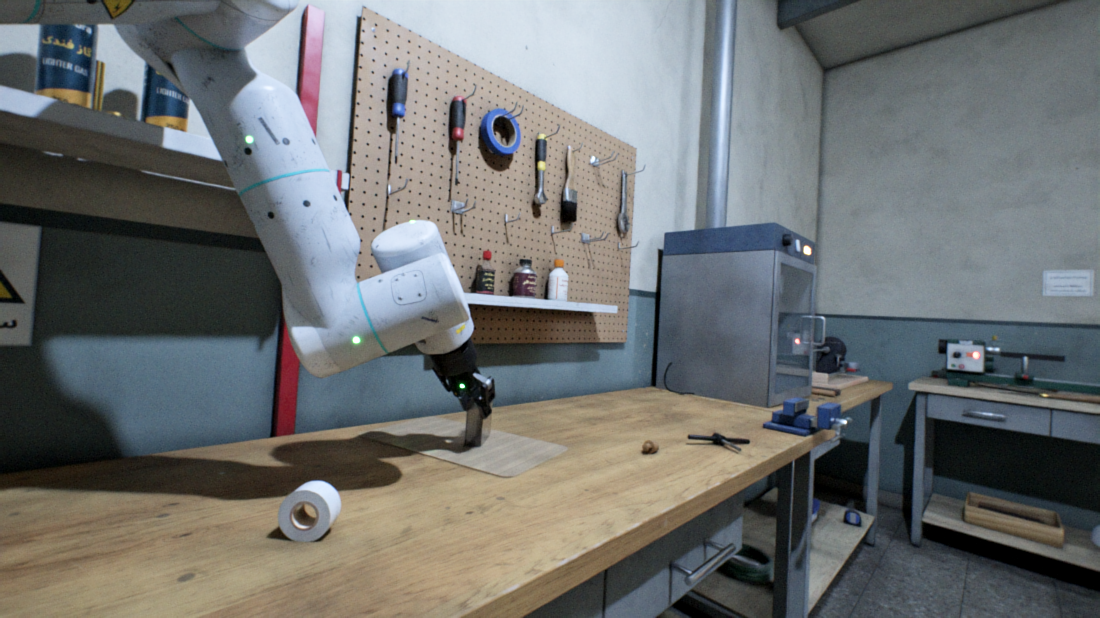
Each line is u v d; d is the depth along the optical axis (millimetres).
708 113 2078
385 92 978
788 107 2829
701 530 744
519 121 1248
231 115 489
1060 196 2483
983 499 2494
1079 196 2435
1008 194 2626
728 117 1797
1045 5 2567
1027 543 2138
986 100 2715
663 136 1812
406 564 456
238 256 816
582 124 1433
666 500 655
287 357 856
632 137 1663
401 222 1011
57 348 662
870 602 1870
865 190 3117
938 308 2812
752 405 1464
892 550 2327
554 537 528
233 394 815
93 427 690
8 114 500
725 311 1549
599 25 1515
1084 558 2022
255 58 828
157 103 632
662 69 1795
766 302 1457
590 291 1479
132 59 712
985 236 2683
